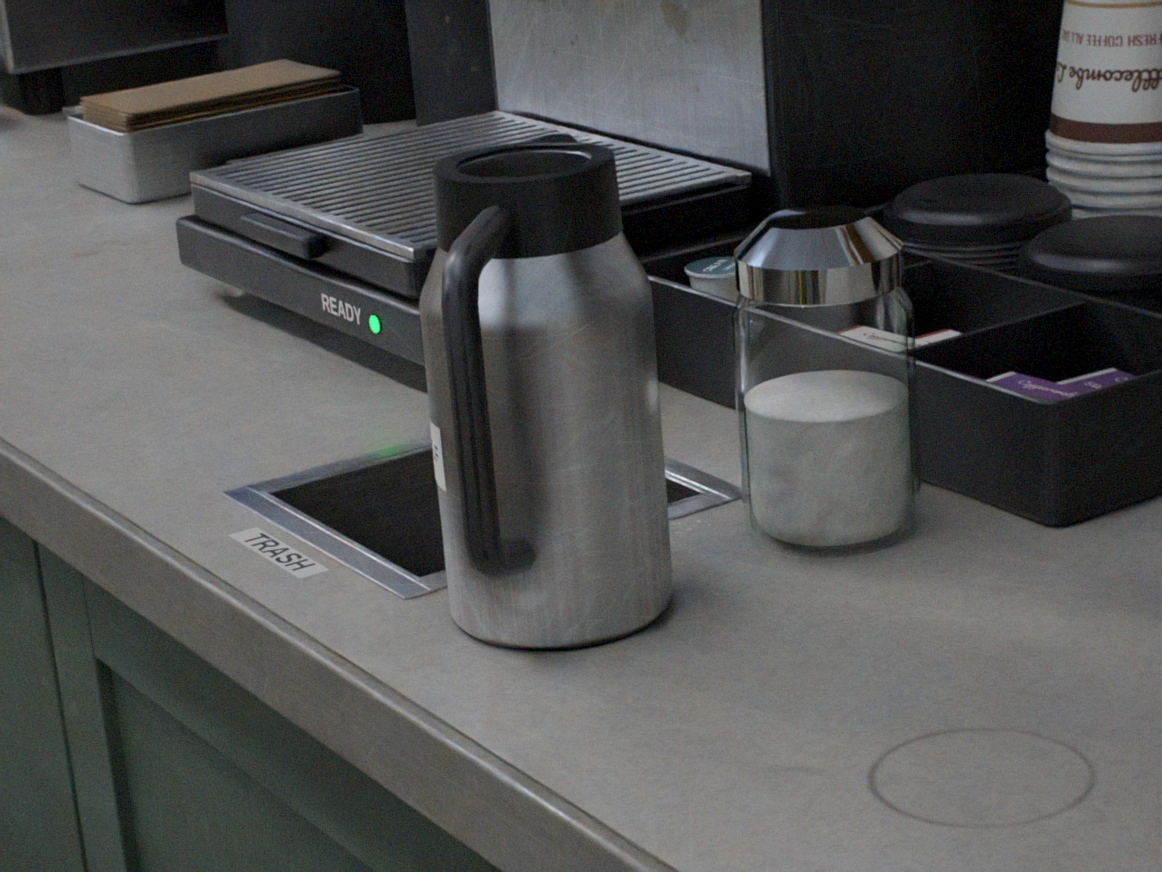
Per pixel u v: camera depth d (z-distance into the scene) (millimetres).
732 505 1120
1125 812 824
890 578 1027
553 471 958
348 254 1333
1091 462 1061
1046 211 1319
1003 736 883
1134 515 1071
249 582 1079
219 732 1166
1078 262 1233
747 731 903
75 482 1221
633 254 975
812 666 952
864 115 1386
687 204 1356
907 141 1406
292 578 1079
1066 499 1058
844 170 1387
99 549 1185
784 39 1347
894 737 889
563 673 964
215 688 1158
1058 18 1444
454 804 922
